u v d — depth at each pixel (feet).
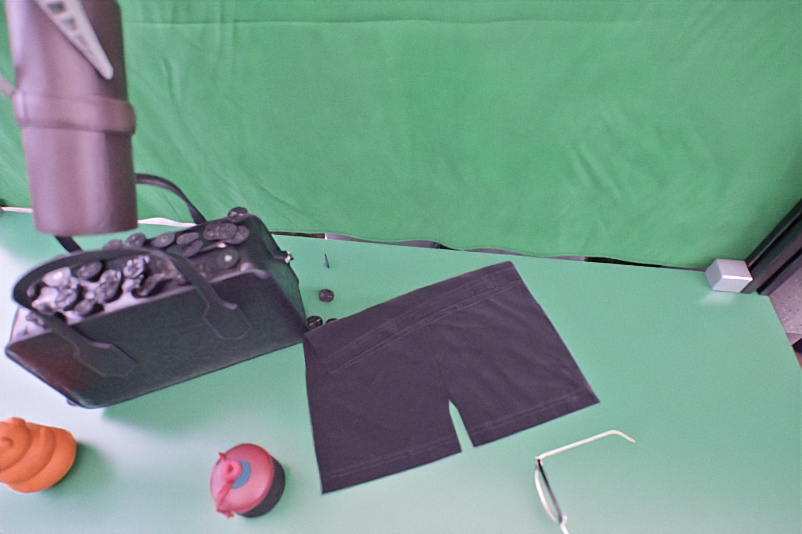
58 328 1.445
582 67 1.509
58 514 1.659
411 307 2.128
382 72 1.677
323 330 2.023
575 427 1.730
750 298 2.053
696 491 1.552
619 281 2.175
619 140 1.727
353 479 1.654
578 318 2.055
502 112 1.721
